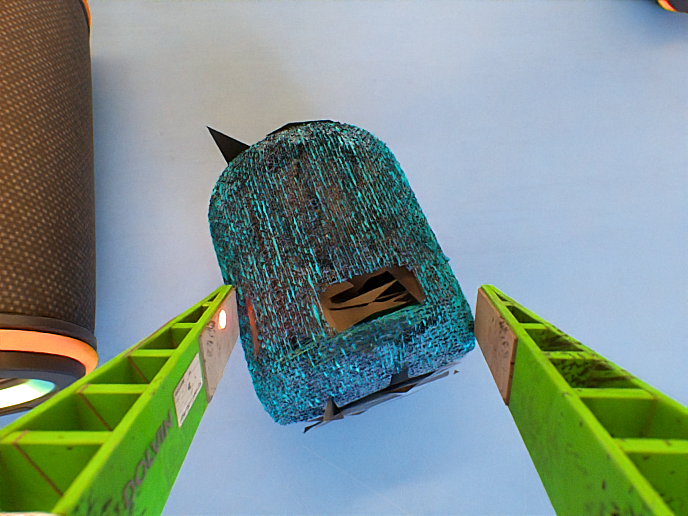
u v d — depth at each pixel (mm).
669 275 255
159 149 268
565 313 242
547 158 282
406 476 206
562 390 96
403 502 202
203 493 198
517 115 295
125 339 223
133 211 251
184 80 290
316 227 157
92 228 202
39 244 164
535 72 311
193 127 276
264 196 159
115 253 240
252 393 216
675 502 84
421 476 206
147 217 250
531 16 333
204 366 129
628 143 291
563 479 96
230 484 200
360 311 147
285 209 154
